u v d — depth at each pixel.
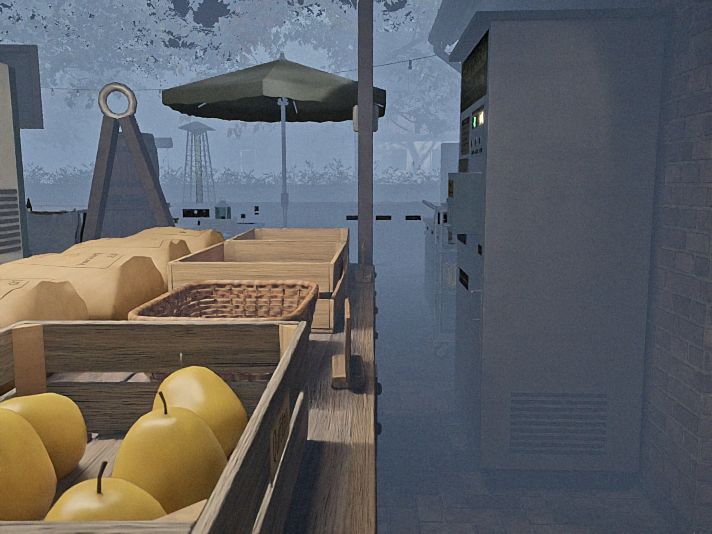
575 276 2.485
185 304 0.882
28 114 3.155
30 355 0.583
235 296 0.934
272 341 0.585
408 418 3.388
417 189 14.208
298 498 0.495
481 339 2.543
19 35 18.282
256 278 1.015
